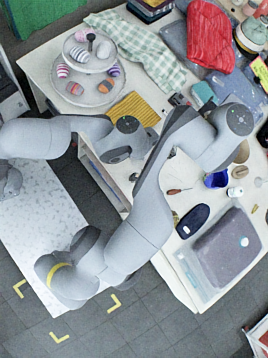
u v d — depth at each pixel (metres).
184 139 0.467
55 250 1.253
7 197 1.286
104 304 1.812
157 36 1.078
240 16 0.970
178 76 1.024
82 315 1.829
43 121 0.597
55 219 1.265
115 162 0.773
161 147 0.487
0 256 1.909
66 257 1.163
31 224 1.279
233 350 1.653
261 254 0.996
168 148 0.484
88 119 0.745
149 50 1.047
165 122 0.491
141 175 0.510
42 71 1.145
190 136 0.455
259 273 1.650
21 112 1.829
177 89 1.058
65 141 0.622
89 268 0.626
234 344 1.655
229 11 0.981
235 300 1.675
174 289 1.247
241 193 0.931
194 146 0.460
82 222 1.250
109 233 1.820
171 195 1.067
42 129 0.582
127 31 1.053
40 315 1.866
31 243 1.277
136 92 1.041
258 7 0.860
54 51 1.141
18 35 1.152
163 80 1.066
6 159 0.613
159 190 0.496
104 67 0.862
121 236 0.524
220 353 1.671
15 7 0.918
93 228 0.632
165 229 0.485
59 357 1.841
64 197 1.262
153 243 0.492
